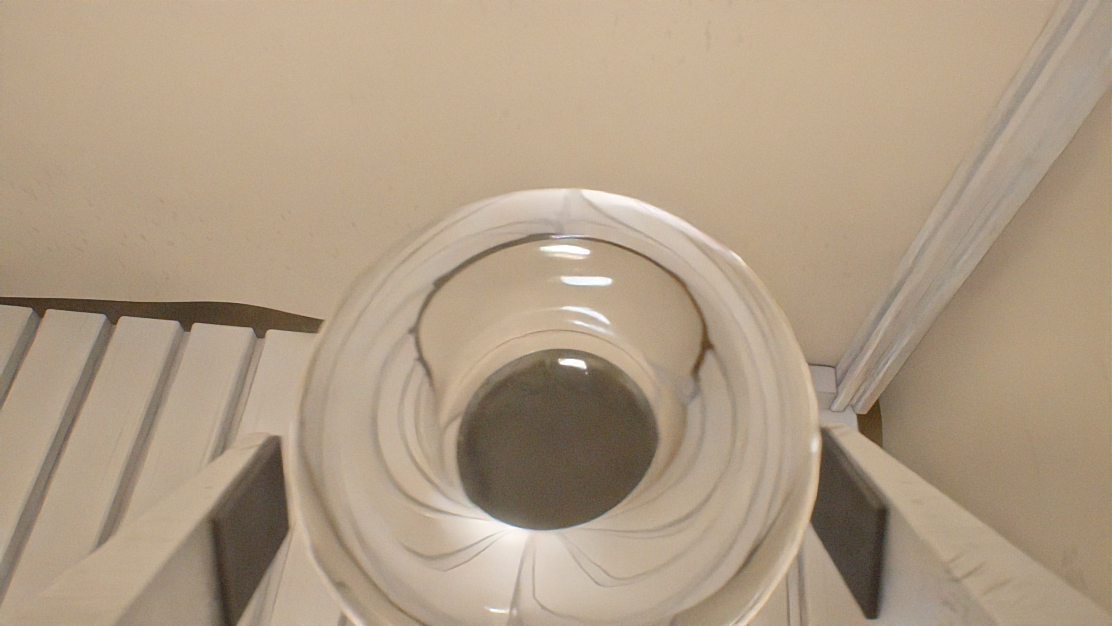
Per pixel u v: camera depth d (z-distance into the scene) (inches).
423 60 13.12
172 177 16.39
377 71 13.25
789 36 12.01
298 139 14.77
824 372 18.75
